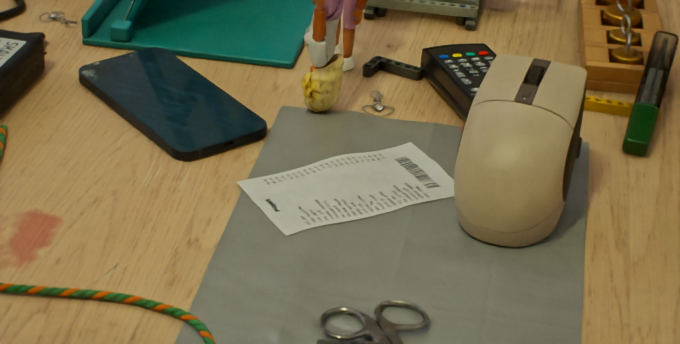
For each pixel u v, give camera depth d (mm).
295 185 917
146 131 967
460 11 1144
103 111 999
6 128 965
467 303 814
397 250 860
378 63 1068
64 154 945
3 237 856
